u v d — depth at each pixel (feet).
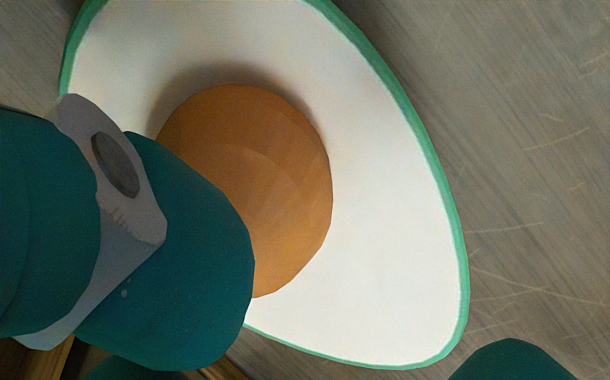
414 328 0.602
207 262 0.281
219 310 0.291
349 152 0.532
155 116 0.536
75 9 0.613
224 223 0.296
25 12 0.619
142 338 0.274
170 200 0.267
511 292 0.701
